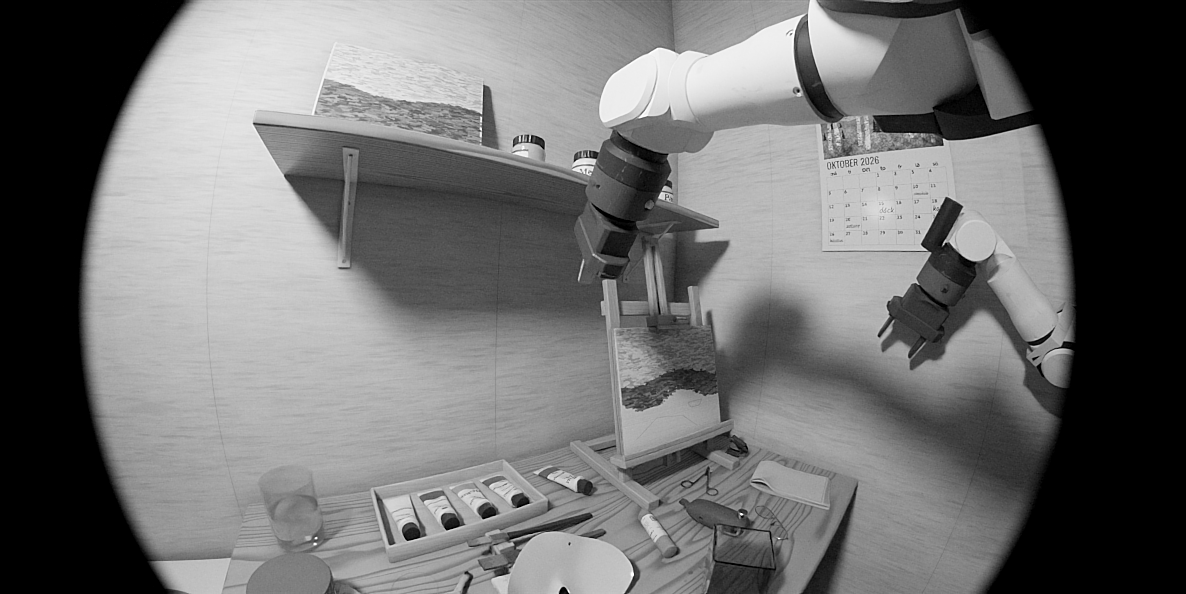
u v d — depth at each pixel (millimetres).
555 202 646
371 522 428
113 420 242
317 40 400
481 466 610
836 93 136
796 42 137
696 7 880
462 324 630
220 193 352
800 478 588
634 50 857
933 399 460
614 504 552
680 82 234
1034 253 299
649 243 734
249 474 393
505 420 700
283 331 437
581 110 759
